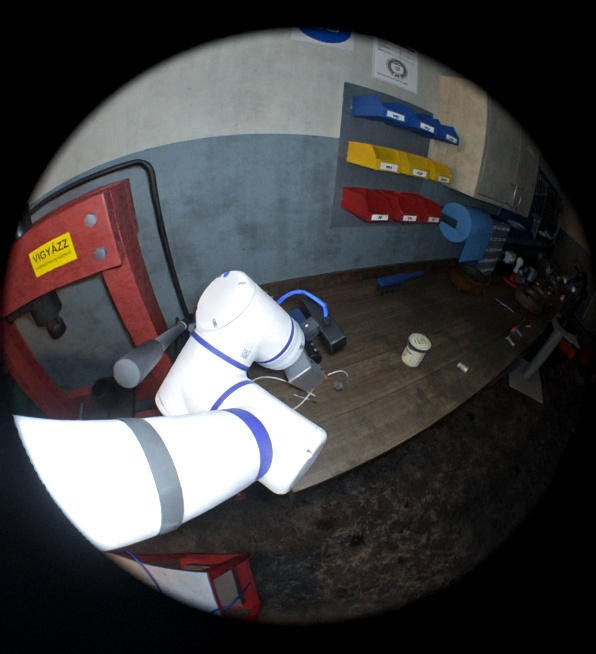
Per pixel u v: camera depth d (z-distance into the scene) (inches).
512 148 21.66
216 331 11.91
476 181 24.95
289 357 15.58
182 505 4.27
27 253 7.94
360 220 34.85
